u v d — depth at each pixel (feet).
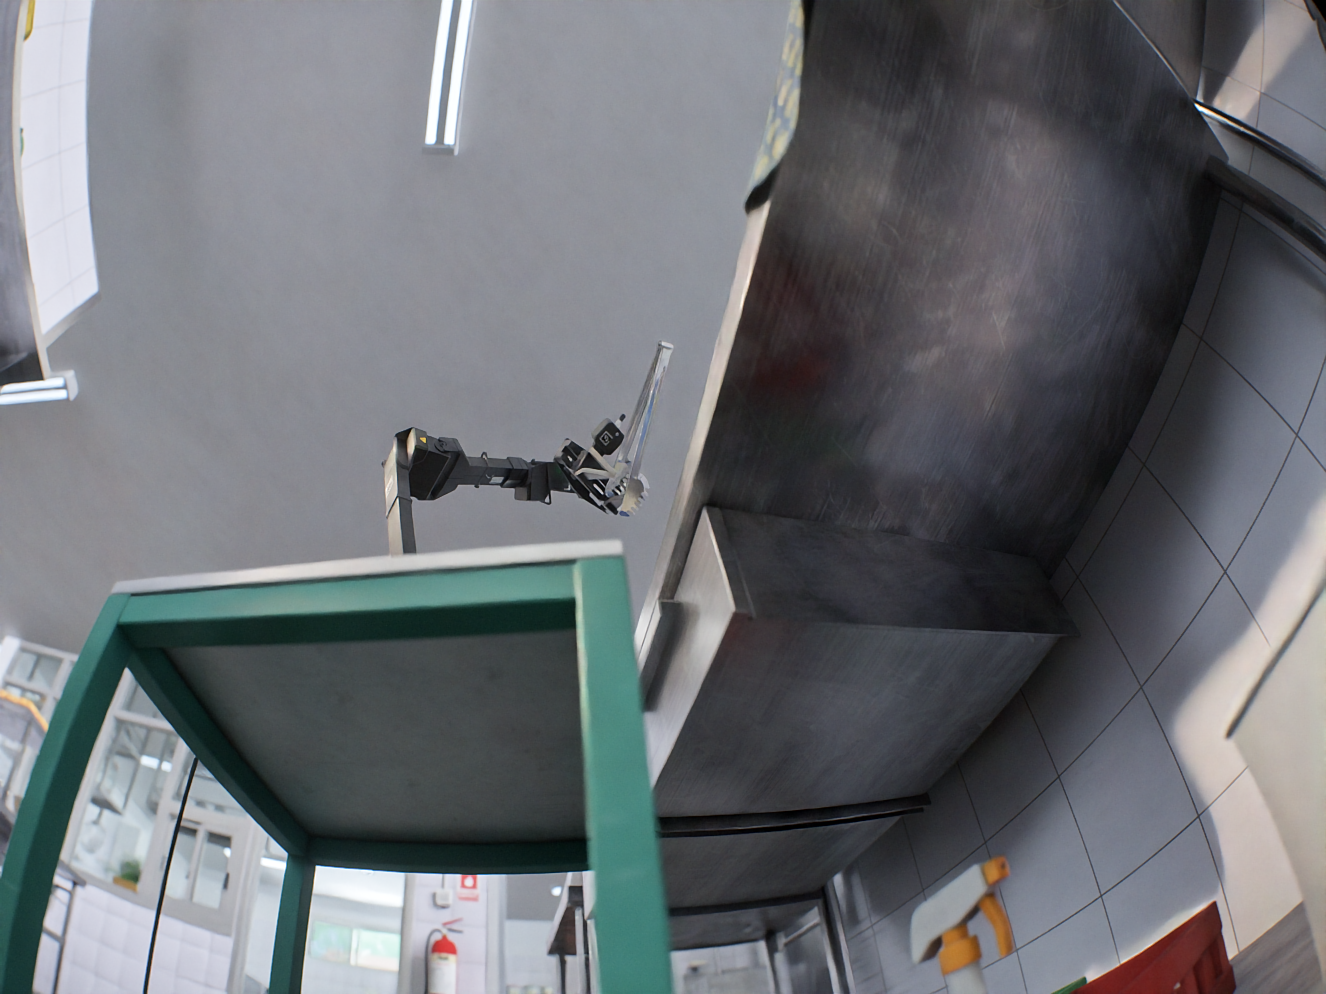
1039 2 0.773
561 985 4.769
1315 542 0.763
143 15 3.196
